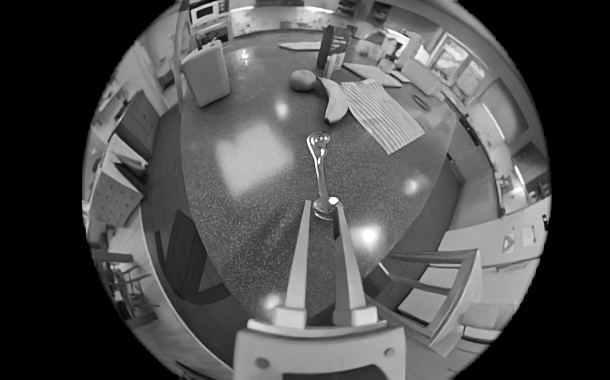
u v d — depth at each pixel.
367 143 0.230
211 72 0.144
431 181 0.236
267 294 0.125
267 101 0.231
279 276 0.137
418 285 0.529
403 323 0.202
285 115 0.222
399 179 0.216
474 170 1.293
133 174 0.507
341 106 0.210
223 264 0.127
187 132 0.178
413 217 0.195
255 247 0.144
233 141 0.187
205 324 0.497
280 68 0.301
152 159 0.896
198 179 0.156
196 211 0.141
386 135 0.247
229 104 0.216
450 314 0.107
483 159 1.038
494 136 0.789
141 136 0.623
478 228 0.687
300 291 0.057
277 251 0.147
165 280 0.531
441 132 0.357
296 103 0.239
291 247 0.152
